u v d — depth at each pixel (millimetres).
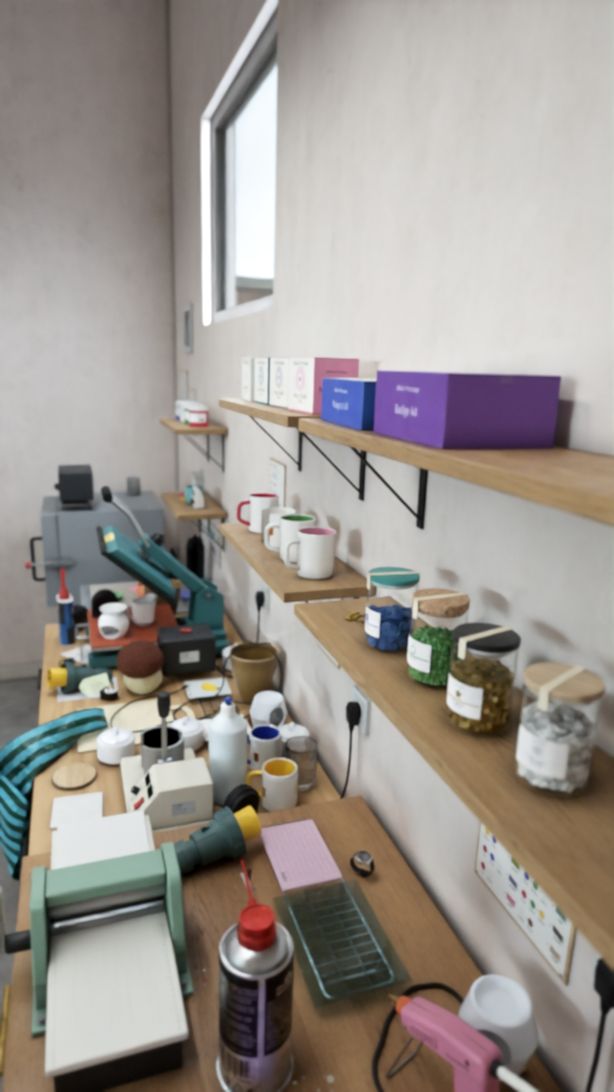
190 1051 939
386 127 1253
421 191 1146
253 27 2032
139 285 3652
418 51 1129
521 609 951
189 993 1019
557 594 877
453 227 1059
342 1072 917
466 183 1019
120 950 1012
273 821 1419
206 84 2668
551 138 840
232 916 1171
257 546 1681
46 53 3265
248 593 2485
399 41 1188
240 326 2373
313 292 1665
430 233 1126
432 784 1228
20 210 3393
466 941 1145
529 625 936
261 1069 864
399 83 1197
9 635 3899
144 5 3341
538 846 643
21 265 3454
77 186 3445
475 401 781
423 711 891
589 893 586
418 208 1159
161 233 3622
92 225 3510
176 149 3403
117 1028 894
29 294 3498
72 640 2467
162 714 1518
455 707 841
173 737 1683
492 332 978
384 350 1313
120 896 1061
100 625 2259
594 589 814
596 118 769
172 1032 890
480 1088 791
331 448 1610
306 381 1311
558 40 819
